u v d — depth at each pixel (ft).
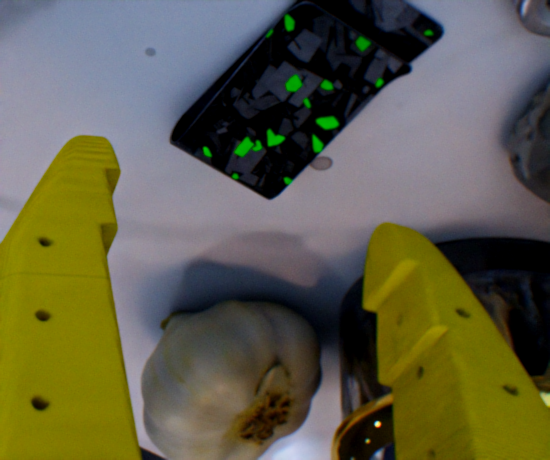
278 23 0.493
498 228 0.575
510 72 0.486
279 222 0.623
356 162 0.563
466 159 0.539
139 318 0.756
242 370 0.603
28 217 0.303
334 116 0.523
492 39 0.474
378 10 0.475
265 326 0.625
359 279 0.644
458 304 0.309
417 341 0.309
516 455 0.263
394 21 0.477
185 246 0.669
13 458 0.231
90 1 0.522
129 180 0.630
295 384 0.631
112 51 0.546
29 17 0.543
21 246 0.291
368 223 0.601
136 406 0.872
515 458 0.262
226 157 0.549
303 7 0.476
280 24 0.494
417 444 0.298
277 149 0.541
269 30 0.498
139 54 0.543
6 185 0.669
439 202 0.571
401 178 0.564
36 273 0.282
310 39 0.496
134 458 0.237
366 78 0.506
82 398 0.249
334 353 0.723
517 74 0.486
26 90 0.590
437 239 0.596
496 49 0.478
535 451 0.265
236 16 0.504
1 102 0.604
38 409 0.254
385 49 0.481
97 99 0.580
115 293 0.738
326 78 0.509
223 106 0.529
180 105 0.565
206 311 0.663
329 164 0.570
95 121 0.595
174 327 0.671
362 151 0.555
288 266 0.656
